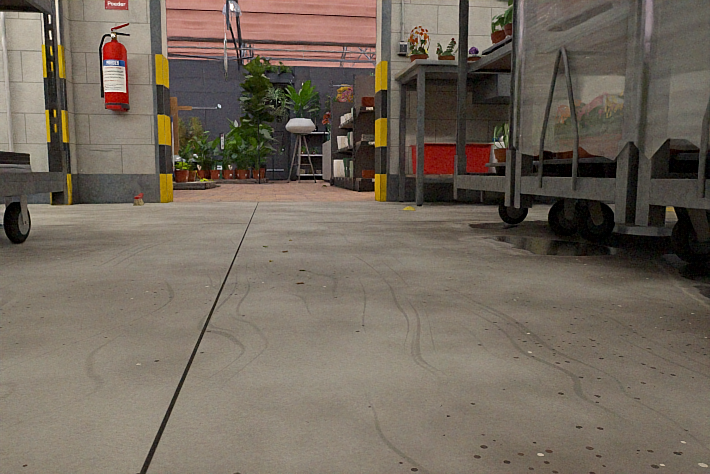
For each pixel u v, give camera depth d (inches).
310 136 652.62
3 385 22.36
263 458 16.68
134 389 21.96
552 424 18.96
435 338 28.76
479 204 149.84
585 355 26.12
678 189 41.66
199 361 25.22
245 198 182.54
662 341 28.30
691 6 50.14
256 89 474.94
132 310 34.51
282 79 535.59
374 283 43.00
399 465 16.29
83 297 38.07
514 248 62.95
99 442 17.65
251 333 29.62
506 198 72.15
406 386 22.31
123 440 17.79
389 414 19.72
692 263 52.17
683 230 51.30
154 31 148.49
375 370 24.10
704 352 26.58
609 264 52.05
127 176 151.76
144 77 149.63
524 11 66.96
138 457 16.73
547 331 30.06
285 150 634.50
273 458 16.68
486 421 19.18
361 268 49.71
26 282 43.22
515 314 33.65
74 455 16.84
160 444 17.53
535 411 19.99
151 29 148.33
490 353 26.39
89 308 35.00
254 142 417.79
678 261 53.86
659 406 20.43
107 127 149.73
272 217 105.79
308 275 46.30
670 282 43.54
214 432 18.34
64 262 52.81
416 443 17.61
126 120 150.20
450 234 77.11
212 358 25.63
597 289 40.89
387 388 22.10
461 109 90.32
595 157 57.21
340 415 19.64
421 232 79.64
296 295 38.77
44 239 70.81
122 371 23.94
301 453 16.98
